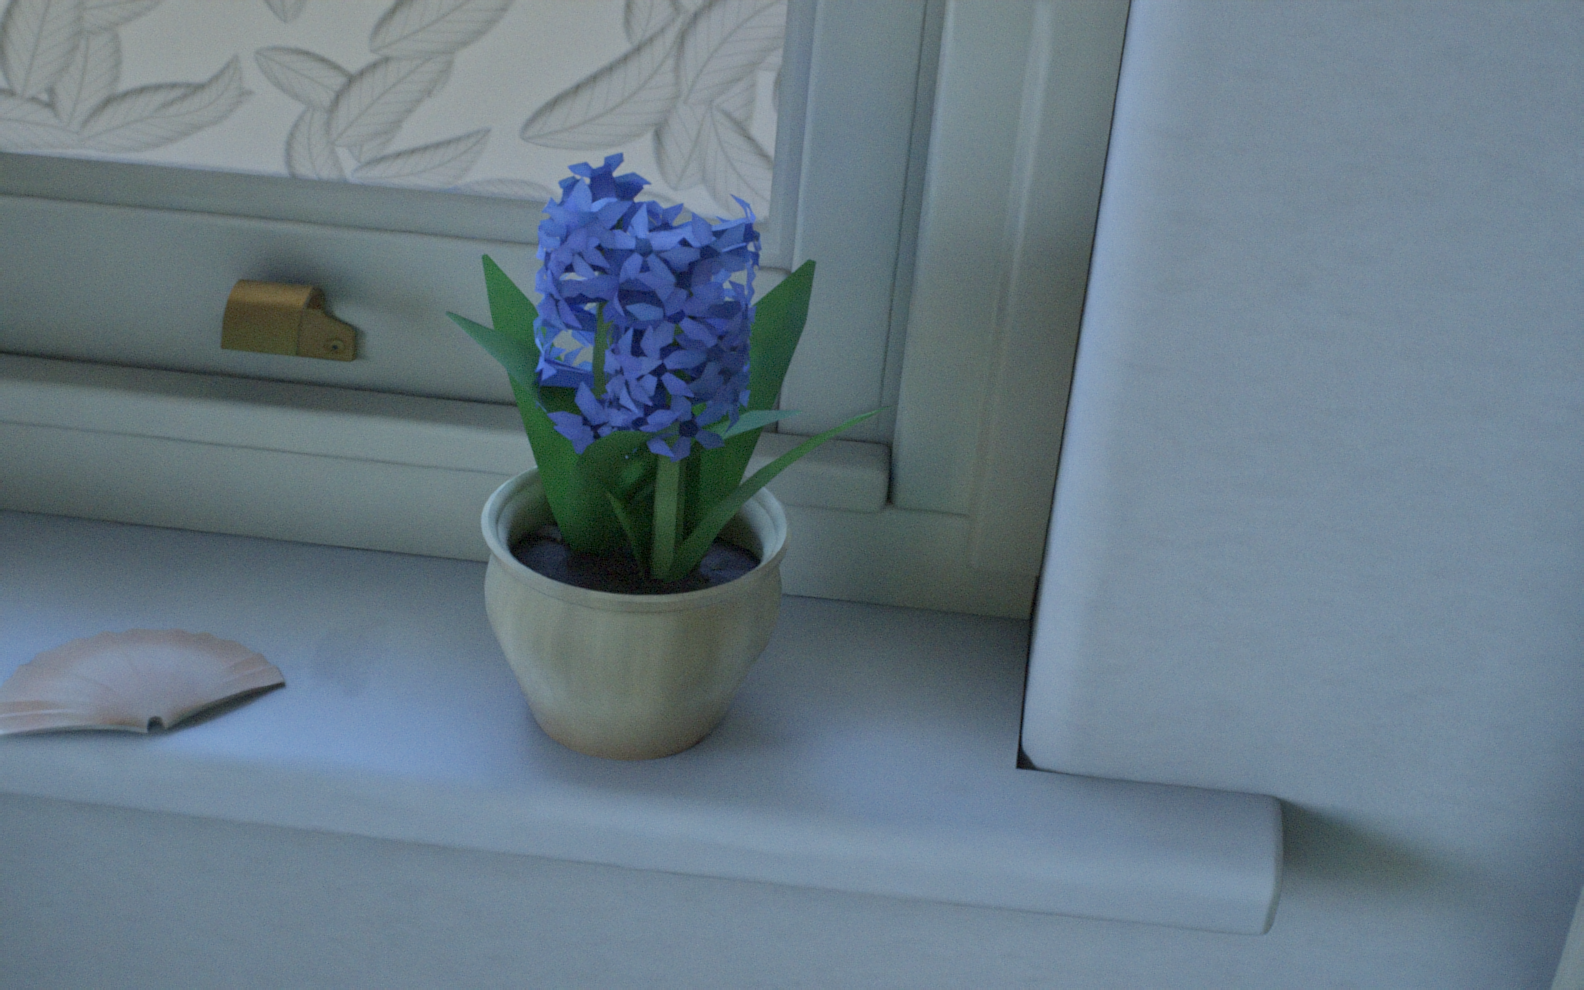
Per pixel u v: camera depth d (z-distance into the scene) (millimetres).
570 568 901
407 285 972
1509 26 761
